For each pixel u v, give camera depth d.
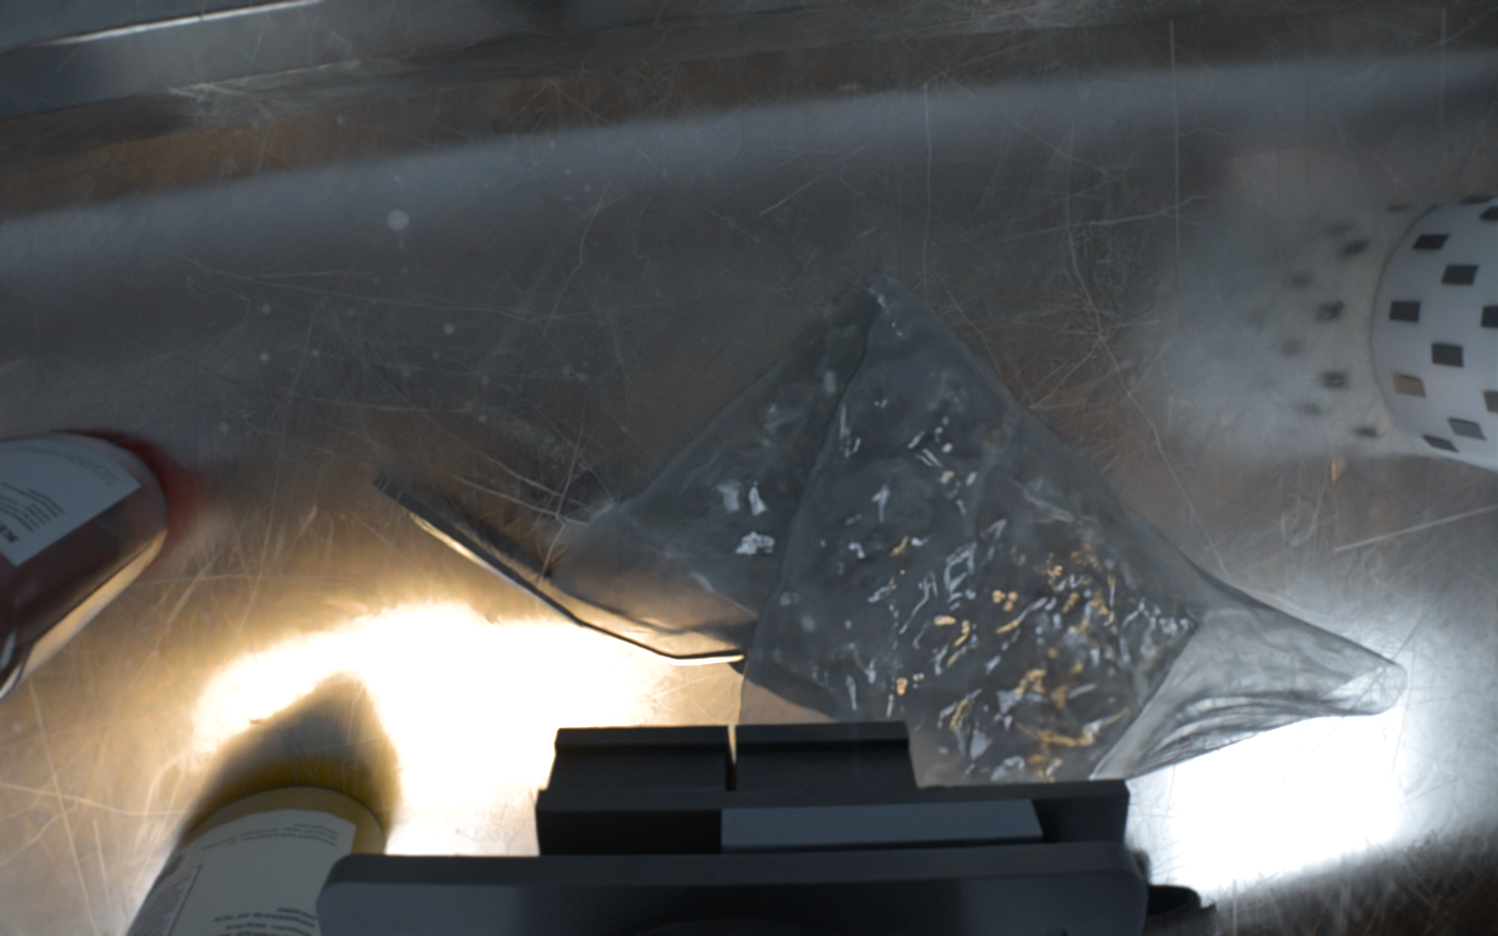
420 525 0.333
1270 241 0.386
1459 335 0.351
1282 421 0.396
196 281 0.330
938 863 0.154
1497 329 0.334
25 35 0.242
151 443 0.334
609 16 0.273
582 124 0.343
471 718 0.362
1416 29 0.385
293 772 0.355
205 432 0.337
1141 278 0.380
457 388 0.348
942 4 0.300
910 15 0.312
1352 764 0.422
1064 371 0.379
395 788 0.361
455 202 0.340
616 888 0.152
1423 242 0.377
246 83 0.269
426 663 0.358
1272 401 0.394
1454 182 0.396
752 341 0.361
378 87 0.308
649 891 0.152
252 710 0.350
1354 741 0.420
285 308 0.336
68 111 0.259
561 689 0.366
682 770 0.182
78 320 0.326
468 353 0.347
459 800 0.365
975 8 0.312
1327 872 0.427
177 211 0.327
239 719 0.350
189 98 0.274
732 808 0.167
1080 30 0.365
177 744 0.348
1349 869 0.429
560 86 0.341
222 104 0.291
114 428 0.332
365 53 0.266
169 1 0.246
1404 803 0.429
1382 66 0.385
